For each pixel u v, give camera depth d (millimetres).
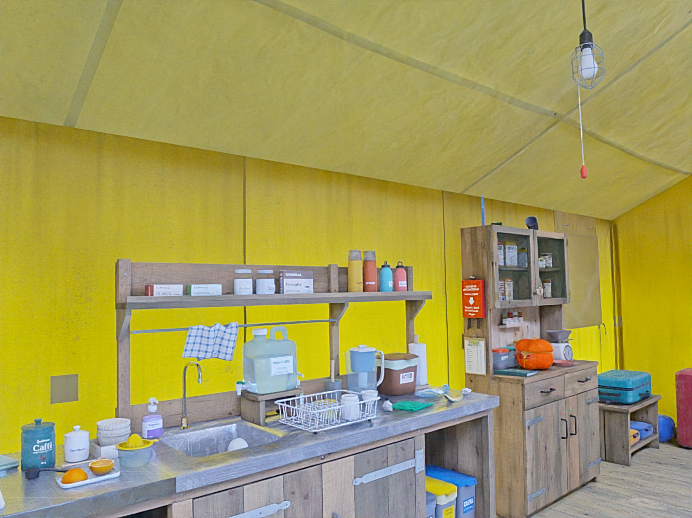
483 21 2117
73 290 2018
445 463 2837
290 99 2252
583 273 4712
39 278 1944
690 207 4732
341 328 2881
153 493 1501
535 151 3394
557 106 2958
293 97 2245
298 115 2372
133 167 2198
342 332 2883
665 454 4282
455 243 3578
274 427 2118
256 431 2106
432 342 3362
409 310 3040
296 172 2750
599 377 4324
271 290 2348
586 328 4766
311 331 2748
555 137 3295
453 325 3509
